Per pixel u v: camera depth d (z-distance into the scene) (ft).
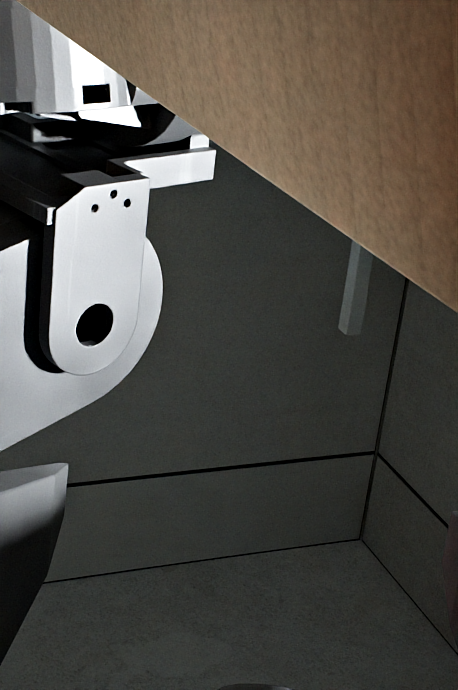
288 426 10.817
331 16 0.401
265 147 0.486
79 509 10.364
